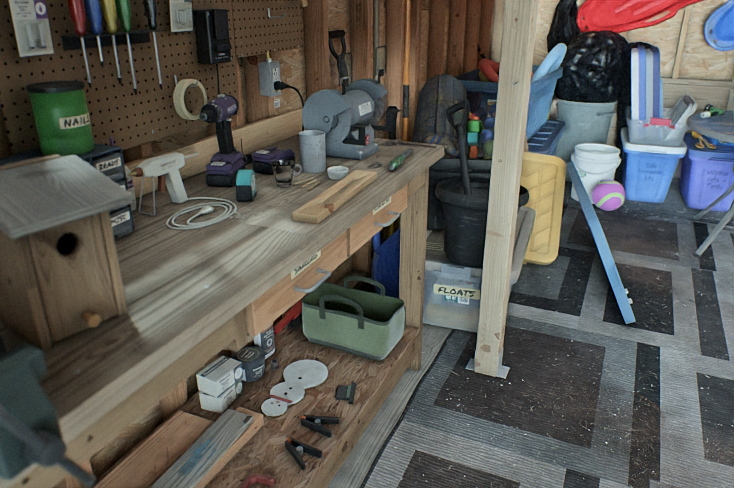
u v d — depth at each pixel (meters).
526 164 3.439
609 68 4.177
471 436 1.982
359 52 2.655
